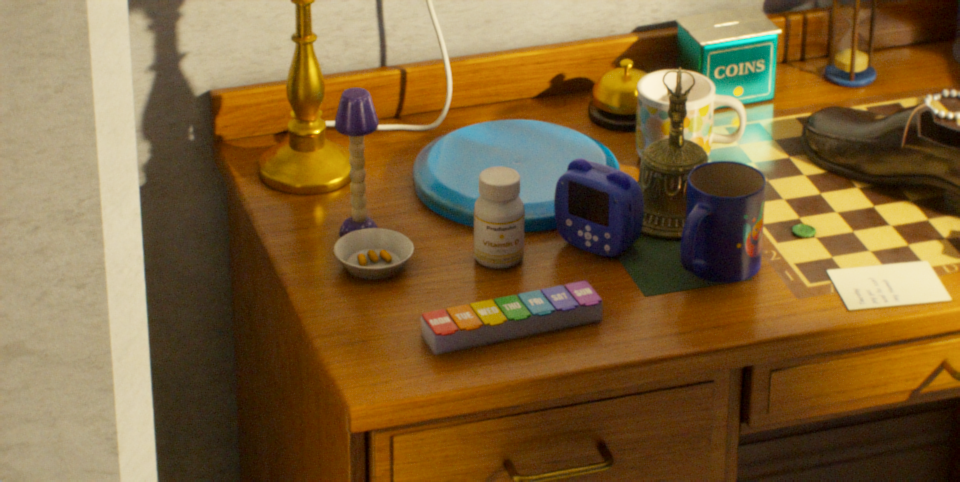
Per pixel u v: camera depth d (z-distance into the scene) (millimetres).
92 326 2496
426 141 3233
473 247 3025
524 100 3323
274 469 3216
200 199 3278
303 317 2901
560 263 2996
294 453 3088
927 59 3422
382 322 2892
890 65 3407
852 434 3734
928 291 2946
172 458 3435
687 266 2930
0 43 2342
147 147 3225
